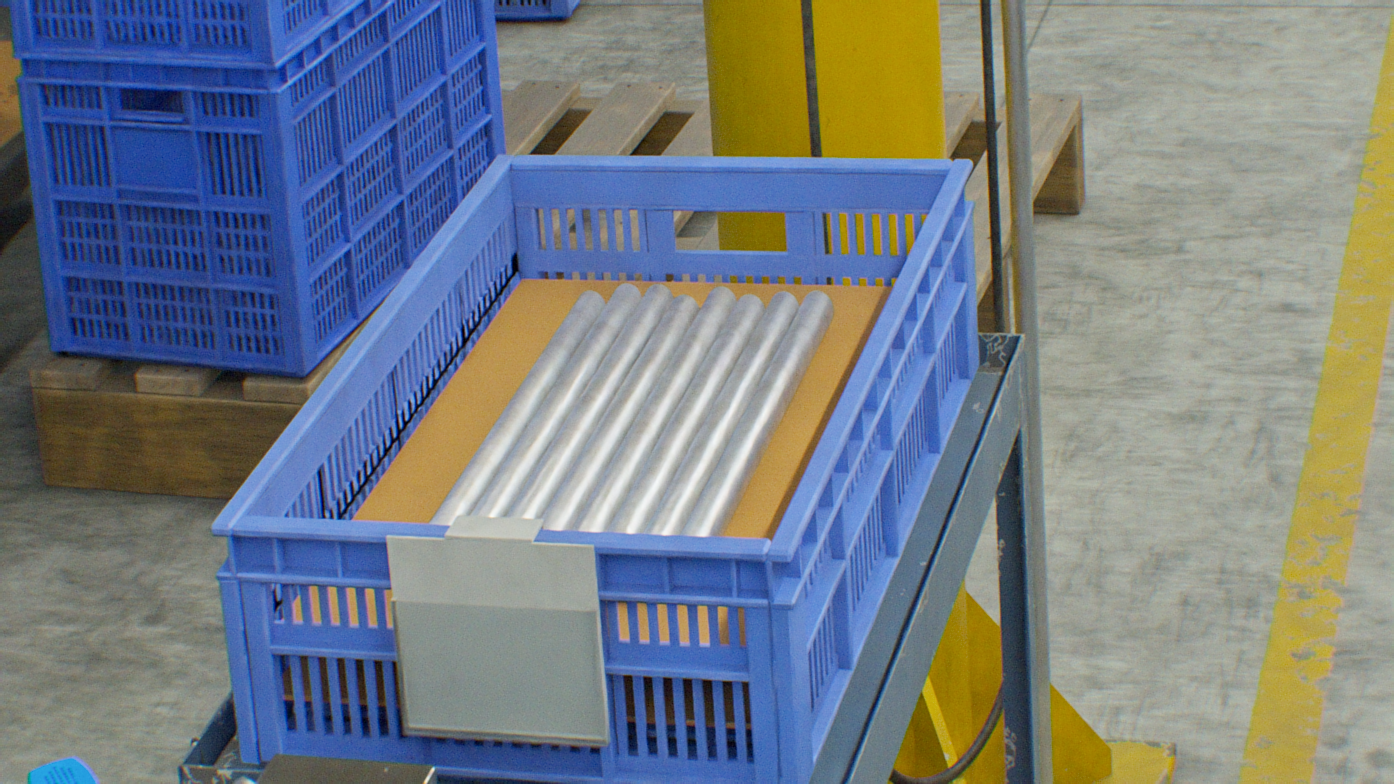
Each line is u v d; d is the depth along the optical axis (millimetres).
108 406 4288
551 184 2688
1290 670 3631
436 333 2538
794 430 2420
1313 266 4557
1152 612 3775
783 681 2093
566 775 2163
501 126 4653
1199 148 4970
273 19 4050
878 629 2323
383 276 4380
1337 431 4118
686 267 2676
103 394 4285
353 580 2160
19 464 4426
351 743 2212
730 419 2391
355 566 2170
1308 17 5419
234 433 4235
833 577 2200
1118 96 5189
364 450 2400
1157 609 3780
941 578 2363
